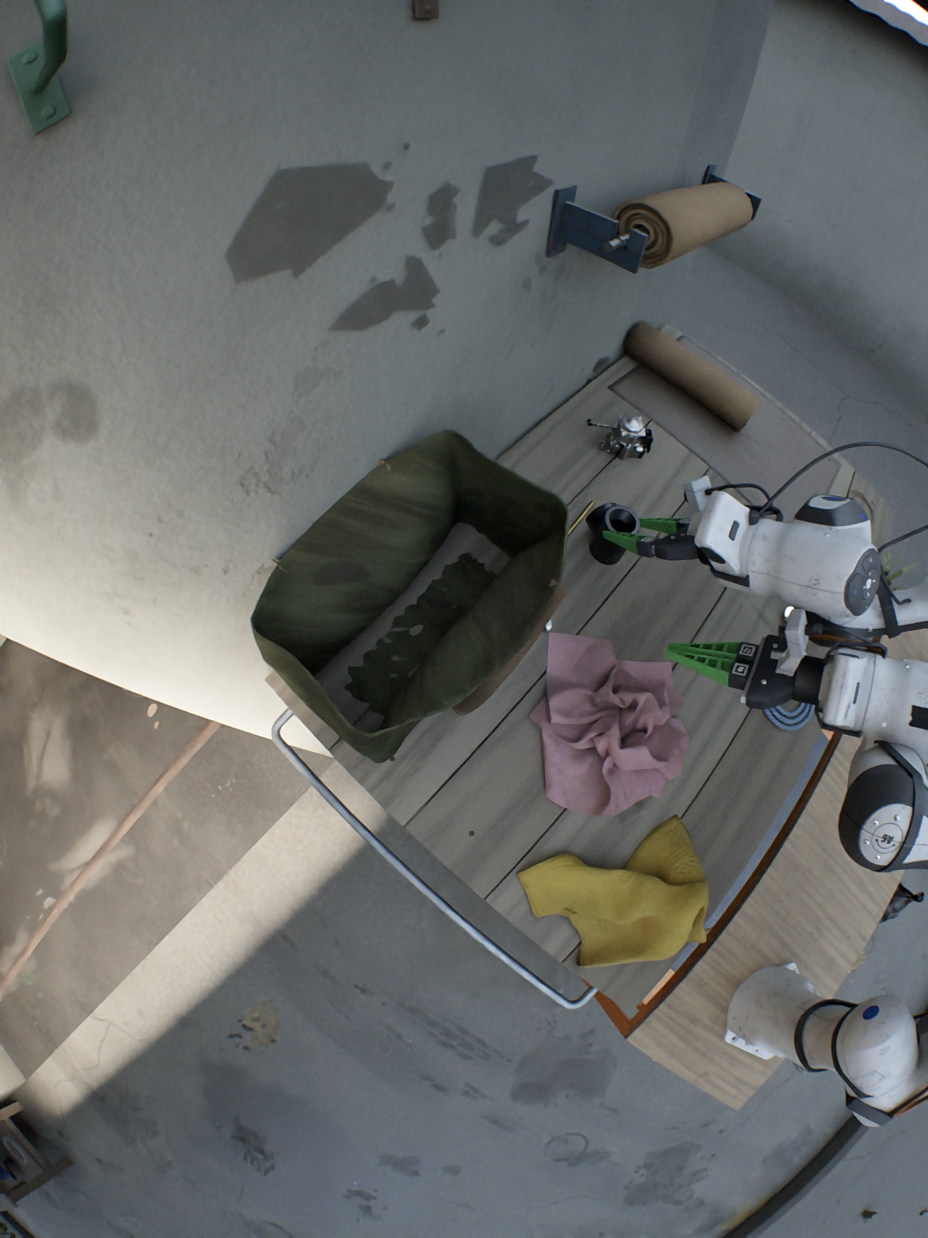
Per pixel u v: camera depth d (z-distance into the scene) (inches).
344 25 4.38
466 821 23.86
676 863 21.46
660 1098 39.33
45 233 4.65
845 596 13.42
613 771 24.08
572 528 29.01
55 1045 37.53
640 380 34.05
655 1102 39.15
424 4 4.38
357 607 22.87
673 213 14.67
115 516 11.91
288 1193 32.54
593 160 14.23
